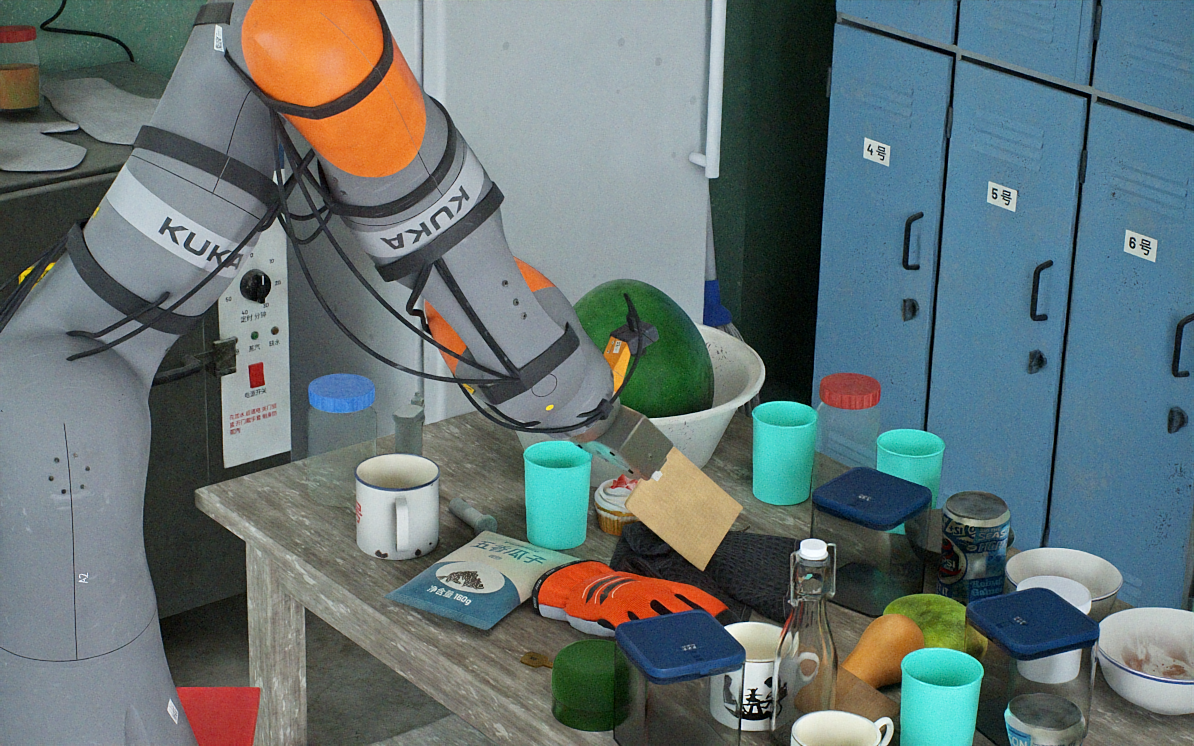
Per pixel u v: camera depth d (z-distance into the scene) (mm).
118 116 3773
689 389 2837
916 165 4100
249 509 2830
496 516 2826
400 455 2769
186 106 2222
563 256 4022
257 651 2928
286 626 2907
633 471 2531
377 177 2236
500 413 2492
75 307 2266
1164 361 3770
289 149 2214
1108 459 3902
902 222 4154
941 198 4084
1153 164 3707
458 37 3759
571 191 3990
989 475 4118
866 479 2664
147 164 2206
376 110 2171
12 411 2195
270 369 3869
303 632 2926
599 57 3942
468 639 2559
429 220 2292
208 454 3846
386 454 2766
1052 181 3872
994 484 4113
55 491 2195
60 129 3712
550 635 2571
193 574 3898
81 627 2277
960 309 4090
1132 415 3843
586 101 3953
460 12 3748
